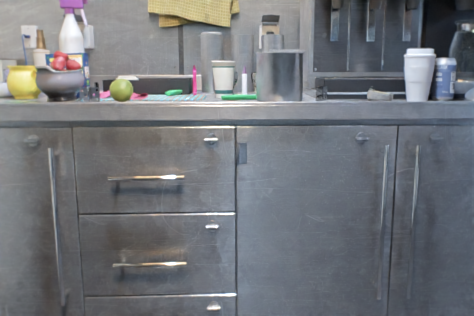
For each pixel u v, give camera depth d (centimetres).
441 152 127.1
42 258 128.1
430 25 155.2
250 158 125.3
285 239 129.9
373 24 147.6
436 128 125.9
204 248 129.4
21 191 124.5
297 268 131.6
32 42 176.8
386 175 122.7
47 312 131.0
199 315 133.0
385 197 123.8
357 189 128.1
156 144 123.7
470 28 140.0
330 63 154.6
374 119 123.4
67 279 129.5
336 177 127.2
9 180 123.9
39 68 122.4
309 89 155.6
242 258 130.4
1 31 178.4
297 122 126.3
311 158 126.0
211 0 172.9
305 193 127.7
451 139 126.6
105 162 124.0
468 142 126.9
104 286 130.3
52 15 178.0
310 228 129.6
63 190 124.9
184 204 126.9
